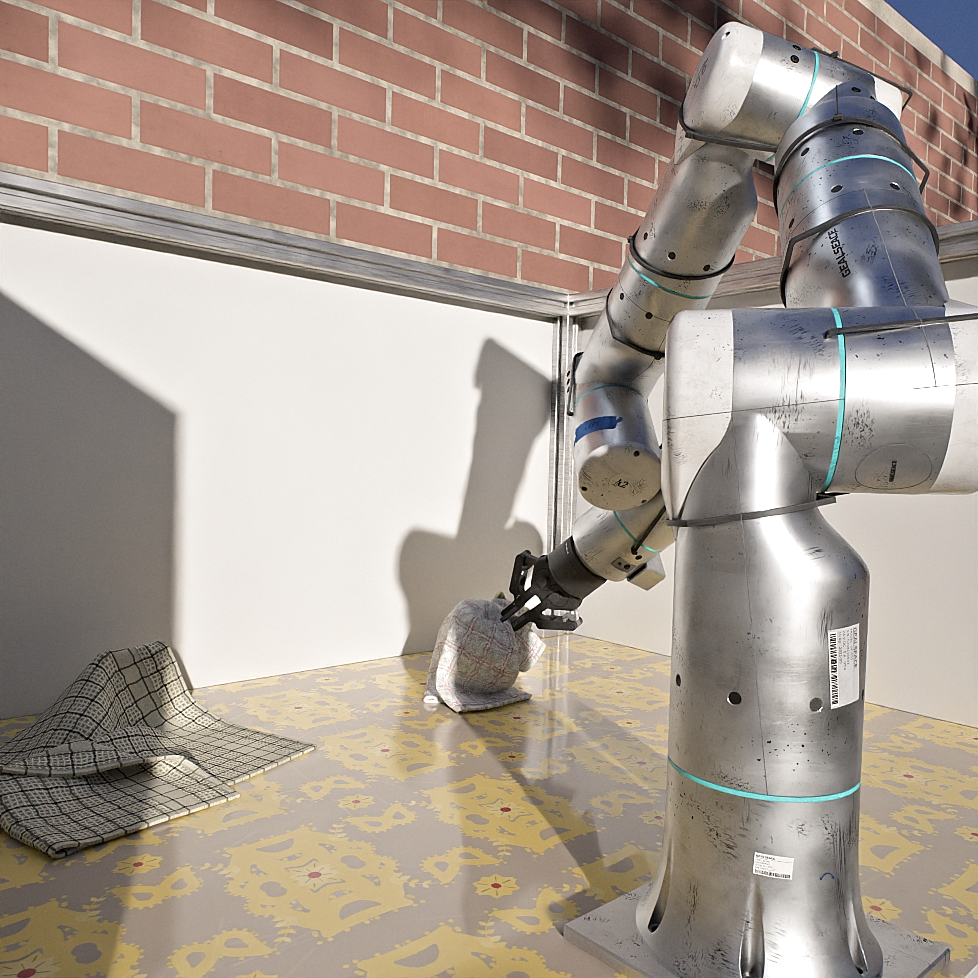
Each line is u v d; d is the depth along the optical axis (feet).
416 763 2.985
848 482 1.715
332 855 2.278
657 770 2.978
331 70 4.321
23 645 3.384
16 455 3.334
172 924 1.924
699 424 1.683
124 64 3.659
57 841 2.237
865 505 3.919
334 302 4.240
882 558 3.862
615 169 5.795
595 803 2.674
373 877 2.164
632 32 5.841
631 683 4.159
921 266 1.803
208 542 3.870
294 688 3.912
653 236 2.870
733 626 1.683
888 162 2.043
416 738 3.254
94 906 1.991
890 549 3.834
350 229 4.442
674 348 1.708
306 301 4.137
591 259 5.681
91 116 3.582
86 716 2.914
